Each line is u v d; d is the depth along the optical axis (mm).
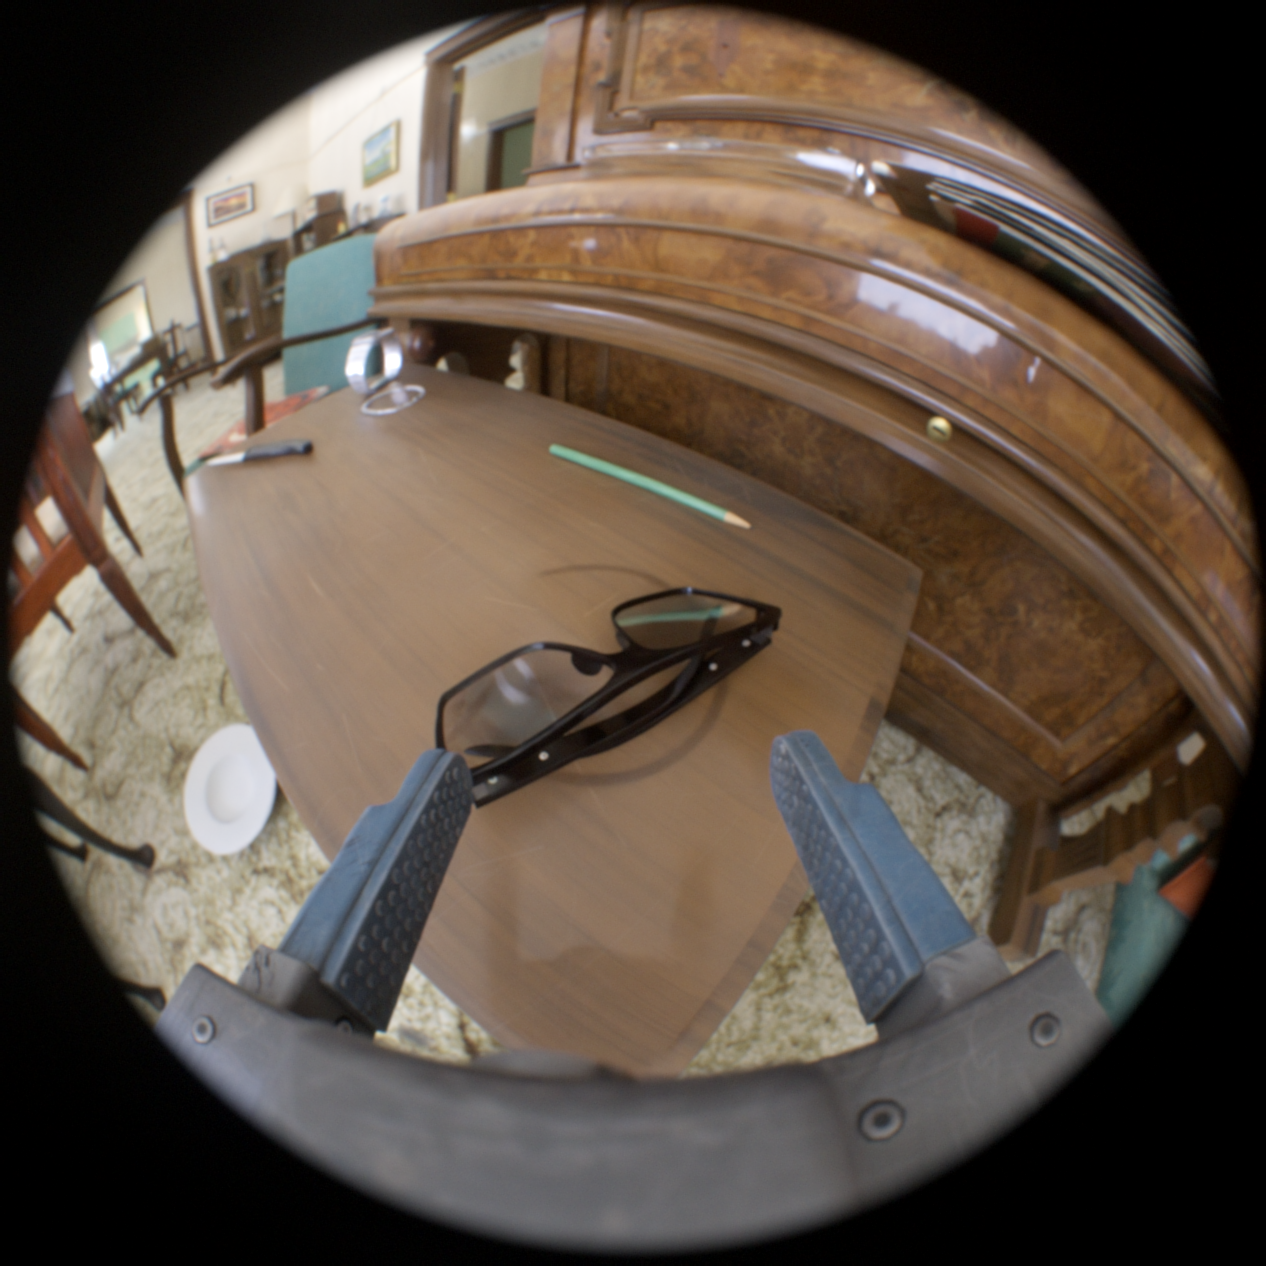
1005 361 151
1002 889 520
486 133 2054
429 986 445
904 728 748
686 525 263
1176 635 128
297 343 610
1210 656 104
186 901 385
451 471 286
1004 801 650
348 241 713
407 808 81
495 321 348
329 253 724
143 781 492
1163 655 136
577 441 325
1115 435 121
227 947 369
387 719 162
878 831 66
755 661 201
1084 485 153
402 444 313
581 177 428
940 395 189
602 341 302
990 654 555
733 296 233
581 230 251
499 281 320
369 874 61
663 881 135
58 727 433
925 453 211
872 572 256
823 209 165
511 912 122
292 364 930
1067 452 151
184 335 3179
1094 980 345
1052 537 178
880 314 185
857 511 595
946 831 660
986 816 676
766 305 225
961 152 157
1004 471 188
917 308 168
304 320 843
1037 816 552
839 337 211
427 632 194
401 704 168
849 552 266
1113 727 416
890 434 220
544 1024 97
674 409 687
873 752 775
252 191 1228
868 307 187
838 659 206
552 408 367
